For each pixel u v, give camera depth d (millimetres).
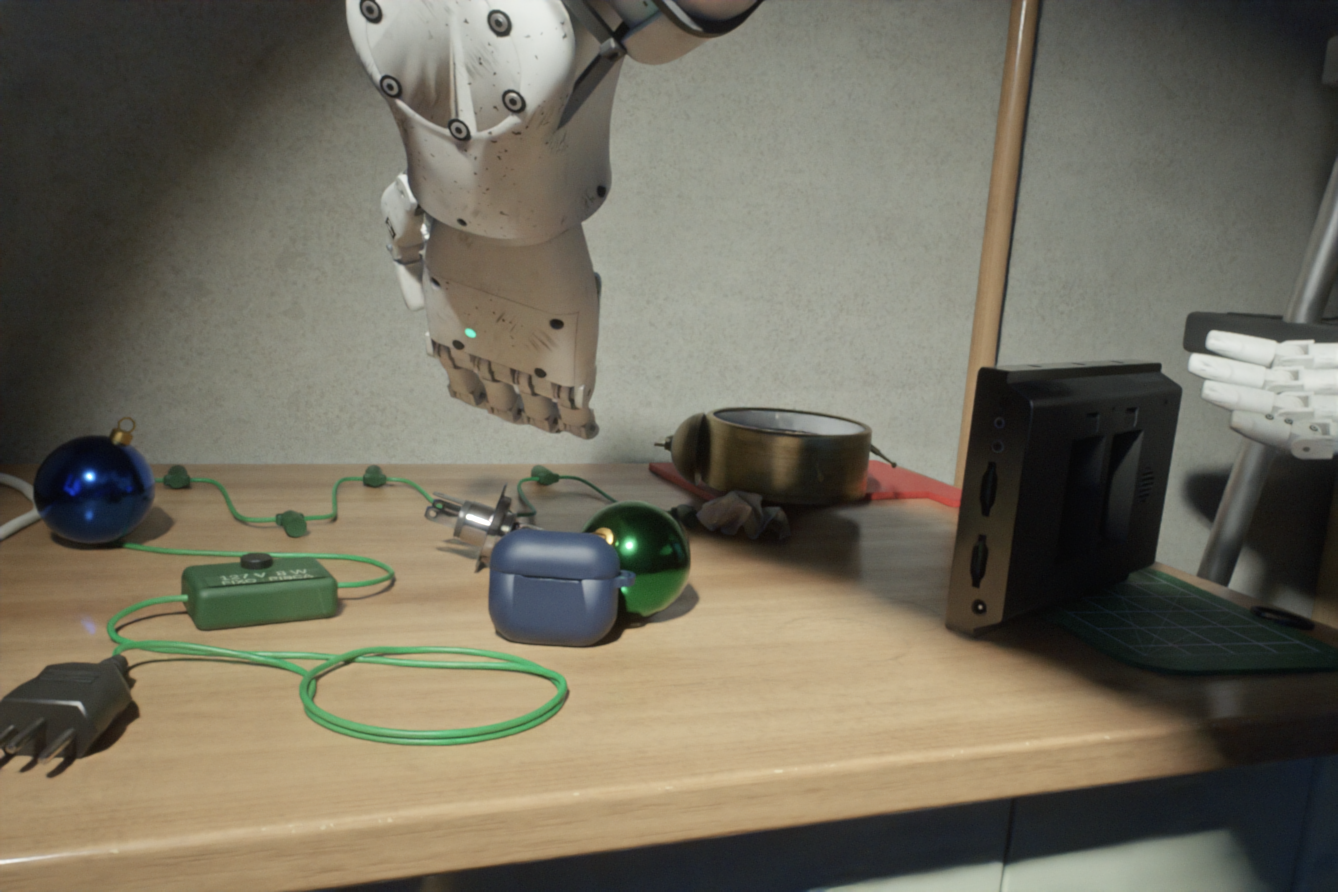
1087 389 578
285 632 504
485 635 519
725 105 950
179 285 824
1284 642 589
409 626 523
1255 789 553
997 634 576
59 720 373
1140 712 487
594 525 542
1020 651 553
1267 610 644
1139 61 1094
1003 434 536
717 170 958
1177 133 1126
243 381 852
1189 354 1184
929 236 1045
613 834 386
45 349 801
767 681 490
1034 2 983
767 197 979
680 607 580
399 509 735
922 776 430
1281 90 1164
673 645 525
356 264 866
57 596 527
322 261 857
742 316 991
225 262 833
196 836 337
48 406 808
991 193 1015
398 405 897
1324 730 509
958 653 543
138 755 382
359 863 355
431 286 489
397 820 357
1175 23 1101
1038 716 474
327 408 878
